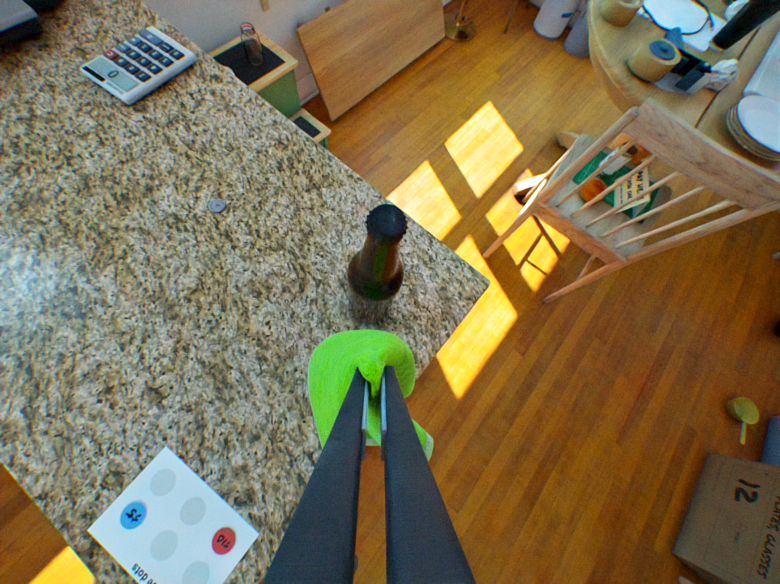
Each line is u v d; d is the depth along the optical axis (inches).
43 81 19.39
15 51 19.88
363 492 44.43
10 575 37.64
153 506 13.06
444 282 17.98
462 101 72.45
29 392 13.93
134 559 12.45
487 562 43.38
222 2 43.33
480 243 60.31
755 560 39.00
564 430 50.45
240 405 14.69
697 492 49.05
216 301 16.15
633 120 28.26
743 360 58.34
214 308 16.03
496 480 46.89
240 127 19.95
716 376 56.65
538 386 52.34
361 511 43.65
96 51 20.63
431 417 48.79
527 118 73.01
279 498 13.66
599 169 33.92
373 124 67.13
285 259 17.34
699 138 25.91
